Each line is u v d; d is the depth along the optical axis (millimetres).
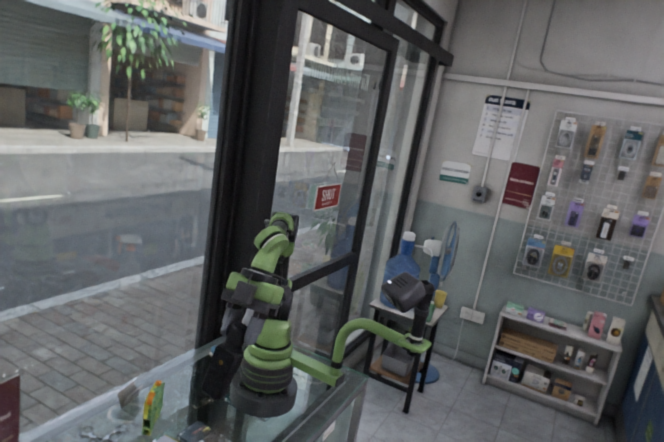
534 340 3412
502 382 3481
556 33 3214
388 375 3066
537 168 3381
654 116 3031
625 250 3205
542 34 3253
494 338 3463
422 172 3756
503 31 3360
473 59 3476
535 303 3512
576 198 3265
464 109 3551
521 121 3378
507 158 3458
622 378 3318
